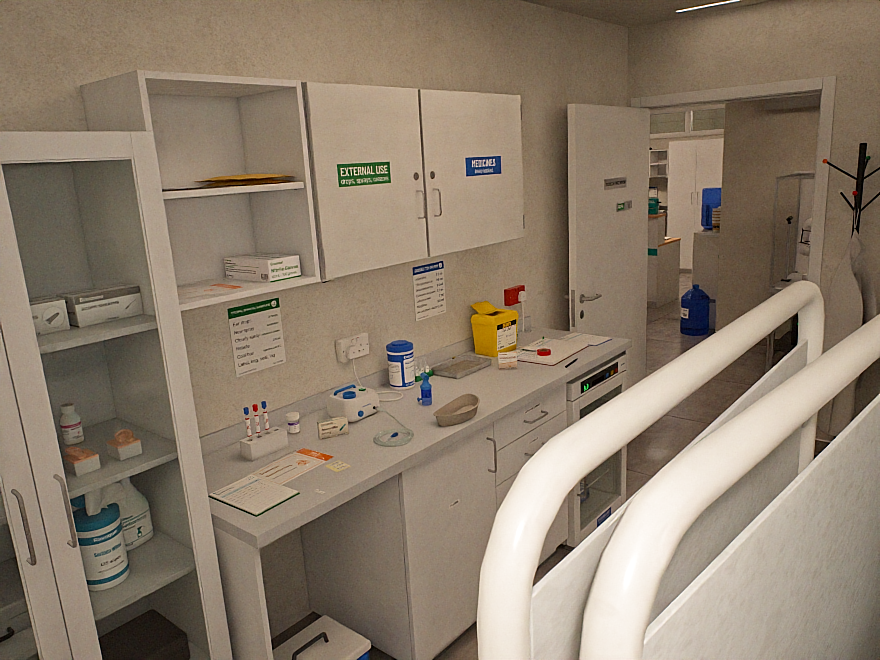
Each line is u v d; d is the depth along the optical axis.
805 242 5.048
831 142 3.635
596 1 3.443
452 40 2.976
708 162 9.464
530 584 0.268
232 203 2.218
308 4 2.379
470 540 2.501
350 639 2.293
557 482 0.278
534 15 3.427
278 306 2.423
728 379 5.384
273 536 1.764
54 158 1.400
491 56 3.198
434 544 2.336
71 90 1.828
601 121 3.721
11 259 1.361
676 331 6.894
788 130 5.723
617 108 3.861
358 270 2.265
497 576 0.264
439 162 2.515
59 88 1.805
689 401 4.964
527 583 0.266
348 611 2.530
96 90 1.787
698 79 4.003
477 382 2.819
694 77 4.015
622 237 4.103
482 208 2.747
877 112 3.482
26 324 1.395
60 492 1.484
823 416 3.689
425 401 2.629
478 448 2.473
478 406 2.543
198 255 2.147
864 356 0.404
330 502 1.905
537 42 3.474
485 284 3.367
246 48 2.214
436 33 2.893
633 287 4.317
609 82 4.101
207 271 2.177
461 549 2.463
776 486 0.608
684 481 0.256
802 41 3.625
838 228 3.707
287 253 2.196
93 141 1.455
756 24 3.747
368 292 2.759
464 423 2.385
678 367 0.386
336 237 2.176
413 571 2.265
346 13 2.511
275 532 1.767
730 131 6.017
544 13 3.493
